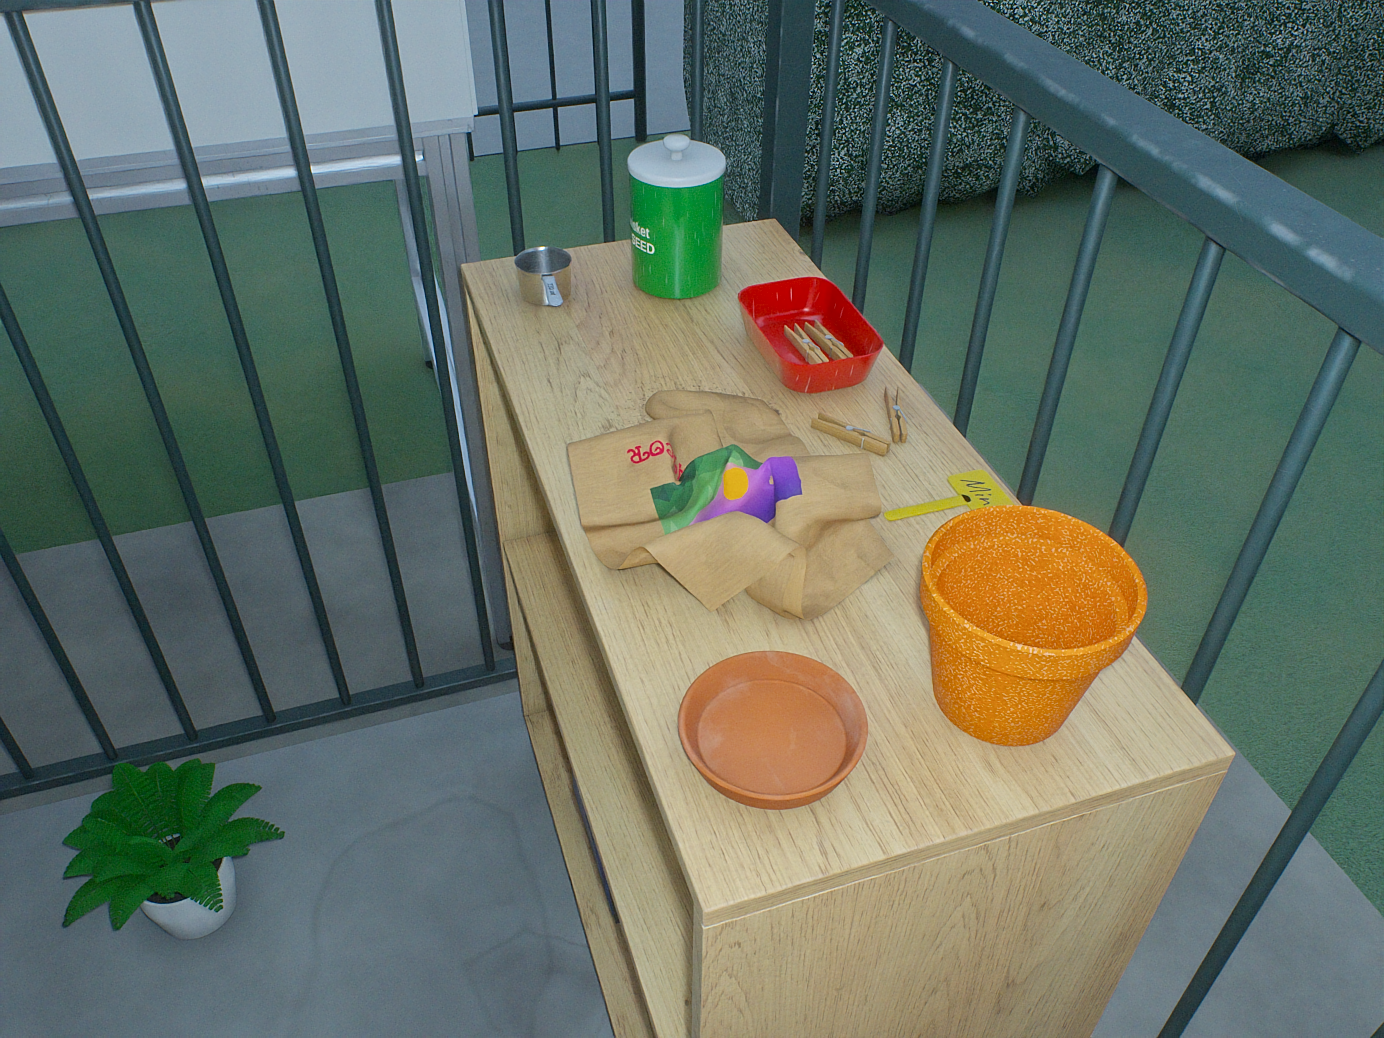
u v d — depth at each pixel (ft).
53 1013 4.627
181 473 4.377
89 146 3.907
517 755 5.623
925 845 2.208
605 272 3.929
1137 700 2.486
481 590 5.252
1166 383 2.502
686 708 2.369
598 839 3.661
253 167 4.165
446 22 4.002
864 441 3.153
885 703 2.476
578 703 4.089
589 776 3.848
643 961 3.347
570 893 5.048
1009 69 2.711
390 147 4.268
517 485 4.590
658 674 2.535
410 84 4.097
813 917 2.244
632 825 3.702
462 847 5.222
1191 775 2.378
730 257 4.016
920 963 2.541
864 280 3.902
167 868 4.464
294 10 3.833
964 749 2.382
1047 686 2.195
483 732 5.730
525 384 3.404
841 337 3.568
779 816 2.254
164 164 4.035
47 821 5.319
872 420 3.274
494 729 5.745
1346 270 1.925
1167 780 2.357
